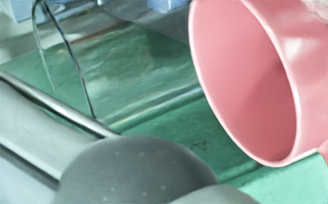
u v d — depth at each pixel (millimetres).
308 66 229
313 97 232
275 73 309
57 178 77
